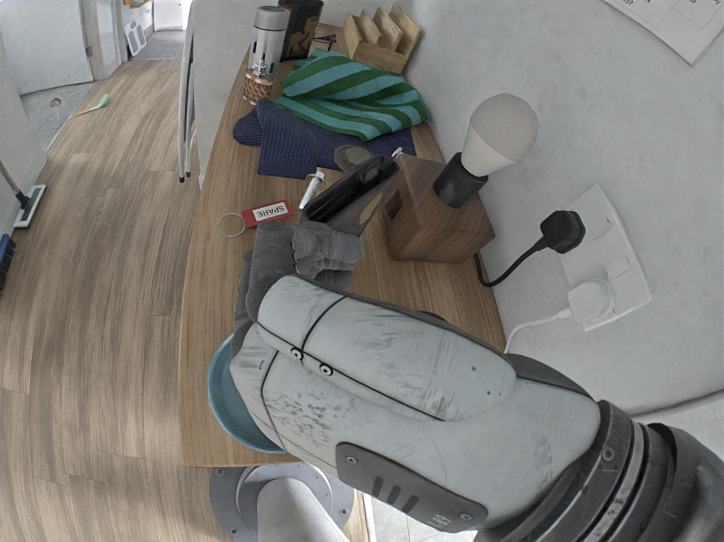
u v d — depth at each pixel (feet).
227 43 2.061
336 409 0.205
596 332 0.699
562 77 0.738
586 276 0.688
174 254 3.310
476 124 0.678
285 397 0.218
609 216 0.608
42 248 2.555
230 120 1.098
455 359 0.182
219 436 0.619
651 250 0.531
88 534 1.405
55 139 3.201
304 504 1.572
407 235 0.910
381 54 1.687
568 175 0.795
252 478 2.183
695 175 0.372
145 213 3.381
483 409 0.169
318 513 1.454
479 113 0.664
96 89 3.983
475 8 1.081
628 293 0.554
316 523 1.251
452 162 0.833
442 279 1.074
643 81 0.450
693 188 0.385
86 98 3.800
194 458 0.570
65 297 2.507
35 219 2.623
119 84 4.238
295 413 0.218
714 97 0.242
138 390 2.495
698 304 0.386
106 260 2.922
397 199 0.964
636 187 0.561
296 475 2.325
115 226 3.140
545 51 0.775
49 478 1.500
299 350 0.206
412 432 0.184
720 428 0.229
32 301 2.256
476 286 1.119
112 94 4.062
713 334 0.332
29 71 2.738
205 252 0.820
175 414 2.548
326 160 1.135
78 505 1.540
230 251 0.850
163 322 2.924
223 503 2.179
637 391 0.531
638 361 0.547
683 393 0.388
